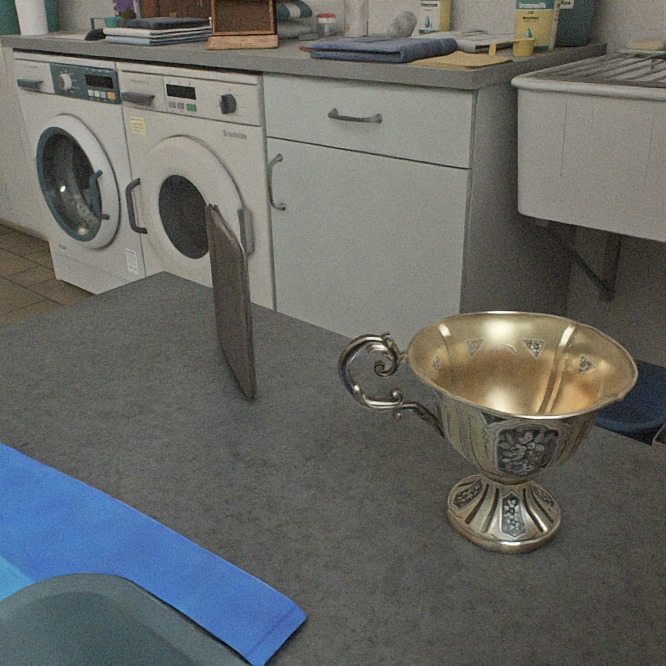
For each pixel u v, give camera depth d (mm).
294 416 439
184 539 343
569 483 377
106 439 422
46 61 2449
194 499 372
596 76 1761
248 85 1877
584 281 2121
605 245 2043
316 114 1774
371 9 2274
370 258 1819
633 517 353
